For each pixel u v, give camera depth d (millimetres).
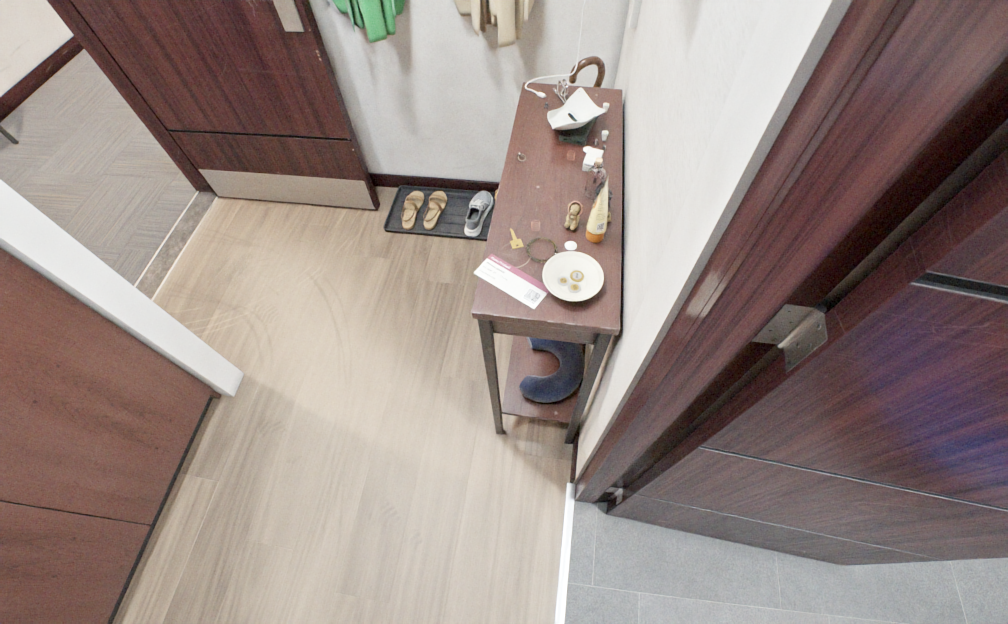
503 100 1754
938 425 464
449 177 2155
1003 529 710
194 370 1479
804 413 516
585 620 1307
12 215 888
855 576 1337
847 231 313
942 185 288
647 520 1378
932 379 395
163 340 1332
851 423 509
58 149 2531
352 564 1396
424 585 1364
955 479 577
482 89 1724
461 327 1831
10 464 958
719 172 407
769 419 552
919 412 451
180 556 1407
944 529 784
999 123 238
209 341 1822
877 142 250
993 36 193
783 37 296
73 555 1124
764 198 329
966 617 1265
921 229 302
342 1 1459
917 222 319
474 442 1594
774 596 1320
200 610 1327
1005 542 770
